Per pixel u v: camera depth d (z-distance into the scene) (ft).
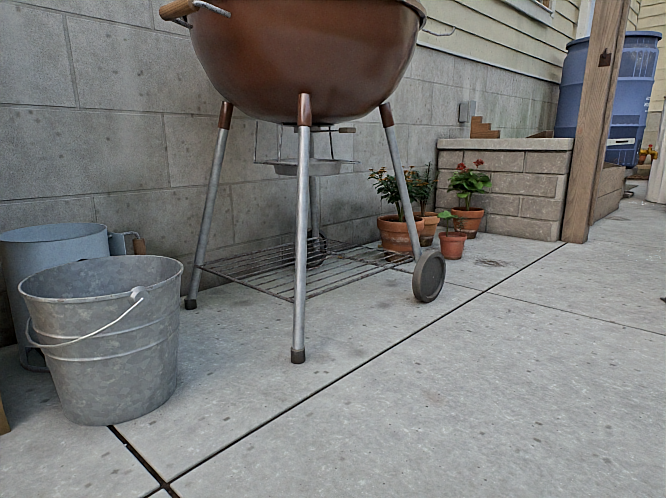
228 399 2.586
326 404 2.536
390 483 1.965
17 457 2.143
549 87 11.075
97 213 3.608
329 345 3.253
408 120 6.714
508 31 8.777
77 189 3.471
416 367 2.945
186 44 3.928
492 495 1.906
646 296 4.291
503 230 6.940
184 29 3.893
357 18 2.751
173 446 2.200
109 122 3.562
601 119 5.943
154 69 3.757
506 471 2.041
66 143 3.365
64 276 2.623
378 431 2.306
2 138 3.079
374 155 6.229
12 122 3.105
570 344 3.288
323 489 1.931
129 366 2.292
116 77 3.547
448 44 7.165
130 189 3.771
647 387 2.737
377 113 6.119
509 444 2.218
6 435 2.299
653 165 10.423
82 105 3.402
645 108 9.784
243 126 4.511
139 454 2.169
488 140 6.791
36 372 2.900
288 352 3.147
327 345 3.253
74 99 3.357
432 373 2.872
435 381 2.778
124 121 3.645
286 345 3.253
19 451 2.182
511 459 2.116
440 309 3.942
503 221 6.914
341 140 5.658
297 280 2.980
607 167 9.413
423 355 3.108
